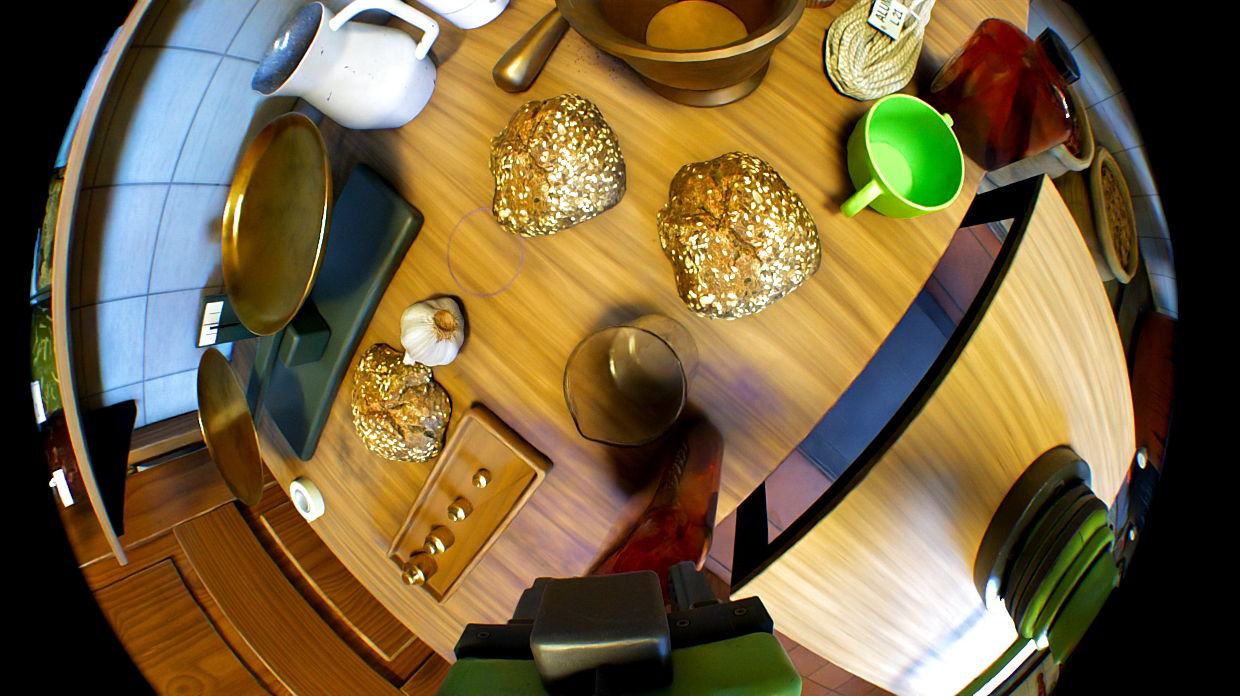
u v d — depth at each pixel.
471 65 0.374
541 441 0.394
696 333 0.351
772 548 0.362
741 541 0.431
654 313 0.357
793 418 0.338
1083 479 0.192
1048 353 0.245
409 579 0.401
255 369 0.375
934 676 0.289
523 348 0.388
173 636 0.191
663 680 0.087
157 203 0.273
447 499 0.421
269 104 0.358
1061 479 0.206
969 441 0.280
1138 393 0.314
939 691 0.285
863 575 0.315
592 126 0.325
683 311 0.351
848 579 0.319
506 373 0.395
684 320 0.352
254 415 0.389
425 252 0.404
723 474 0.357
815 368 0.329
